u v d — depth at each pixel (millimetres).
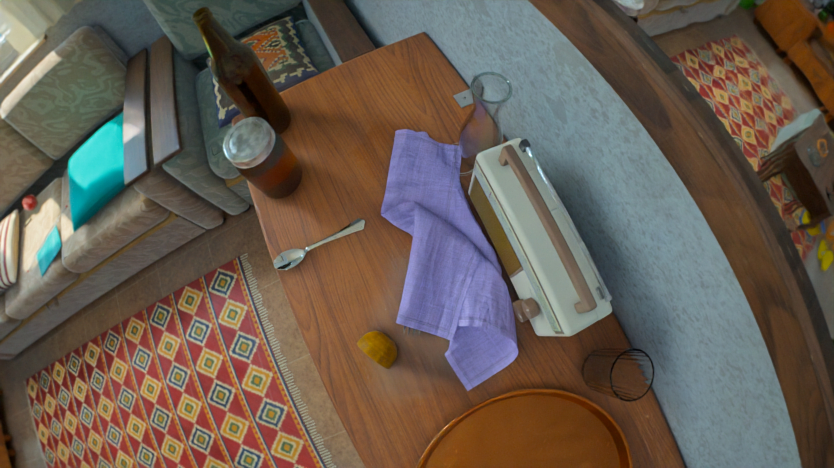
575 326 339
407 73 609
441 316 471
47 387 1193
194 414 1181
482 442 413
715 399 287
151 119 962
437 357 456
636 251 363
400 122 575
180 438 1144
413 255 474
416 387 445
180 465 1102
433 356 457
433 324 468
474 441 415
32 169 1018
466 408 432
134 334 1296
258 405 1196
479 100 582
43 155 1033
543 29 336
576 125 373
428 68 611
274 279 1363
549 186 377
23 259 986
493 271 467
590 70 304
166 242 1276
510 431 416
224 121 1029
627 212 353
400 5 700
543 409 422
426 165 534
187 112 1061
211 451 1129
